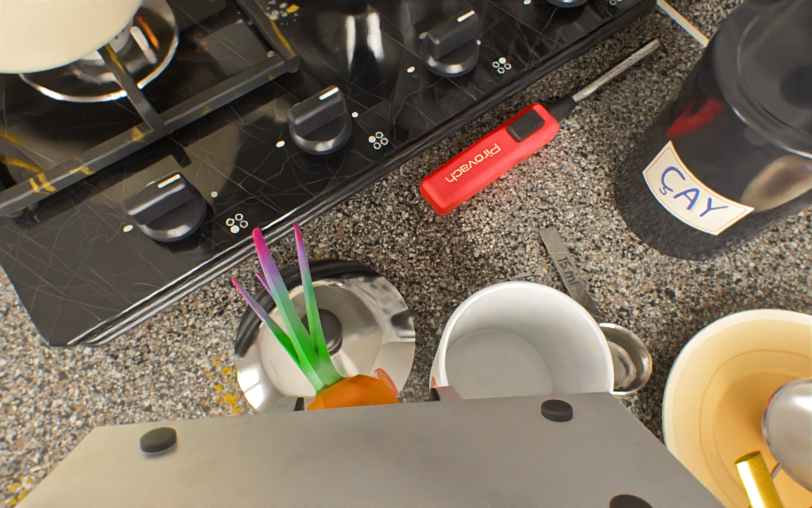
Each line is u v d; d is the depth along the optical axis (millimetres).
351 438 97
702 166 273
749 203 274
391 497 81
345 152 327
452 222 356
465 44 340
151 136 316
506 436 96
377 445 94
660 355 329
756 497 189
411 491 82
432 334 329
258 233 160
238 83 325
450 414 104
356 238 351
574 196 365
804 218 363
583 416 103
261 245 160
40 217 307
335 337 285
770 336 321
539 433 97
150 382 316
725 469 302
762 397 317
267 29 340
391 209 359
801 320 322
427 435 97
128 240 304
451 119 342
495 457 90
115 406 311
